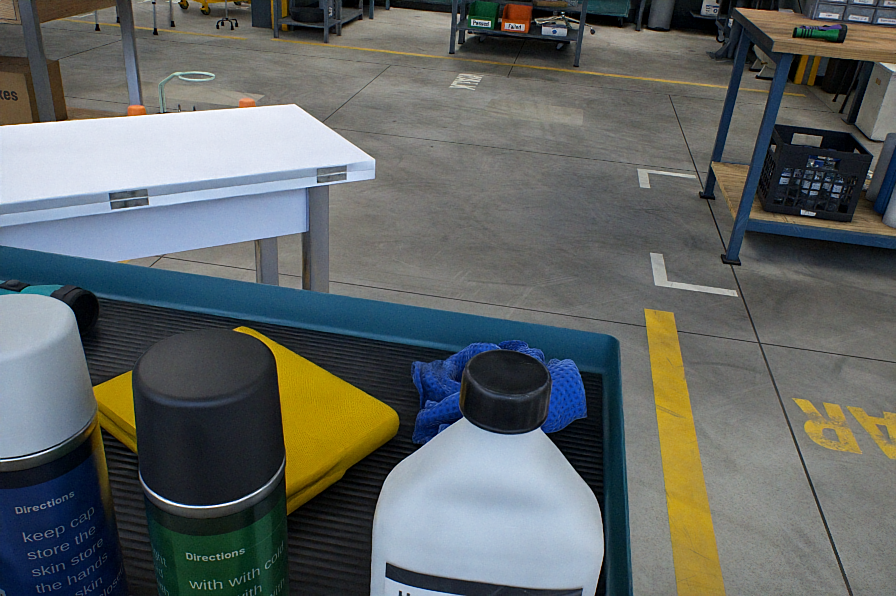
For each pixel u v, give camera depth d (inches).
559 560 12.91
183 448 12.53
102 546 15.95
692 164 166.22
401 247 118.66
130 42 137.14
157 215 54.11
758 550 67.95
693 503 72.66
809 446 81.62
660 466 77.09
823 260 125.36
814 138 192.08
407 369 28.31
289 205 59.01
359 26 289.62
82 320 28.61
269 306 30.48
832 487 76.06
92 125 60.76
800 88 244.57
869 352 100.02
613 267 117.52
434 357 29.15
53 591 15.43
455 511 12.87
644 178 155.69
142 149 56.56
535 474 12.56
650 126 191.49
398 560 13.32
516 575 13.05
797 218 120.82
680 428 82.84
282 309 30.44
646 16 343.40
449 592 13.38
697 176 159.20
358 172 57.92
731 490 74.66
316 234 60.72
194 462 12.65
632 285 112.53
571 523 12.88
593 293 109.43
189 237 56.04
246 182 53.72
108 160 54.02
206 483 12.87
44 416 13.76
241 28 269.86
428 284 108.41
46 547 14.89
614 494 22.77
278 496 14.18
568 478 13.15
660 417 84.34
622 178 154.80
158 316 30.40
